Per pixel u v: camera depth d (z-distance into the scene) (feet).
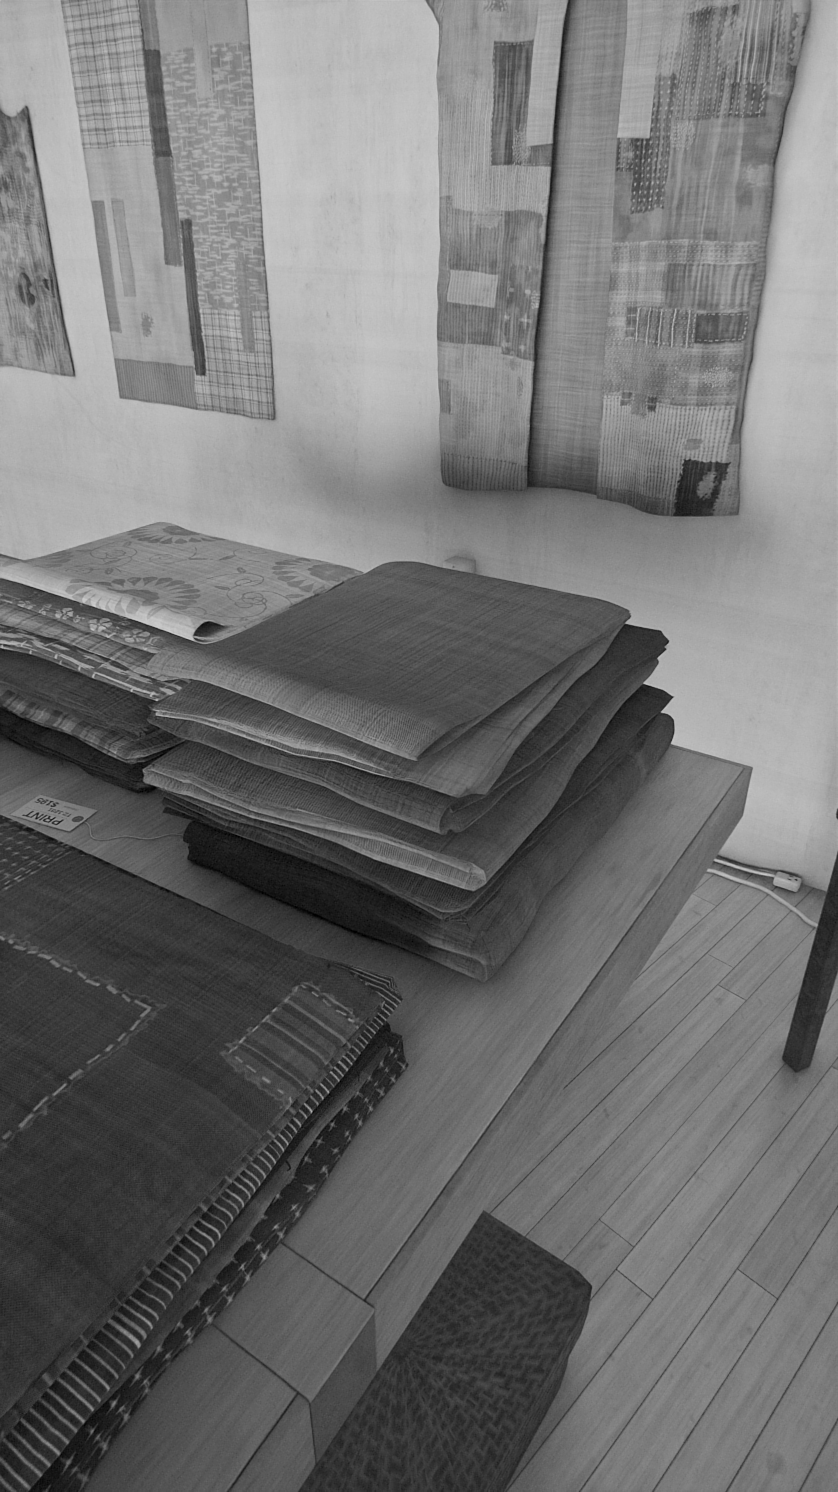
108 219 7.448
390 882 1.860
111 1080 1.438
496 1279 3.465
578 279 5.516
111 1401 1.185
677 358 5.226
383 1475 2.922
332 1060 1.528
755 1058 5.081
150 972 1.644
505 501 6.504
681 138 4.816
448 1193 1.485
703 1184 4.415
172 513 8.456
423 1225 1.438
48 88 7.270
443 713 1.930
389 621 2.419
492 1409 3.087
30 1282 1.163
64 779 2.583
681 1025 5.289
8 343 8.706
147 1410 1.213
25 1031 1.524
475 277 5.703
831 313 4.954
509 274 5.635
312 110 6.123
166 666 2.153
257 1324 1.308
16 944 1.707
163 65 6.593
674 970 5.677
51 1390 1.101
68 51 7.021
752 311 5.051
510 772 1.946
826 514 5.373
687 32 4.637
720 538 5.771
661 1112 4.772
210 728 2.126
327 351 6.820
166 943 1.710
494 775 1.858
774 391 5.263
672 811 2.449
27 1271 1.174
